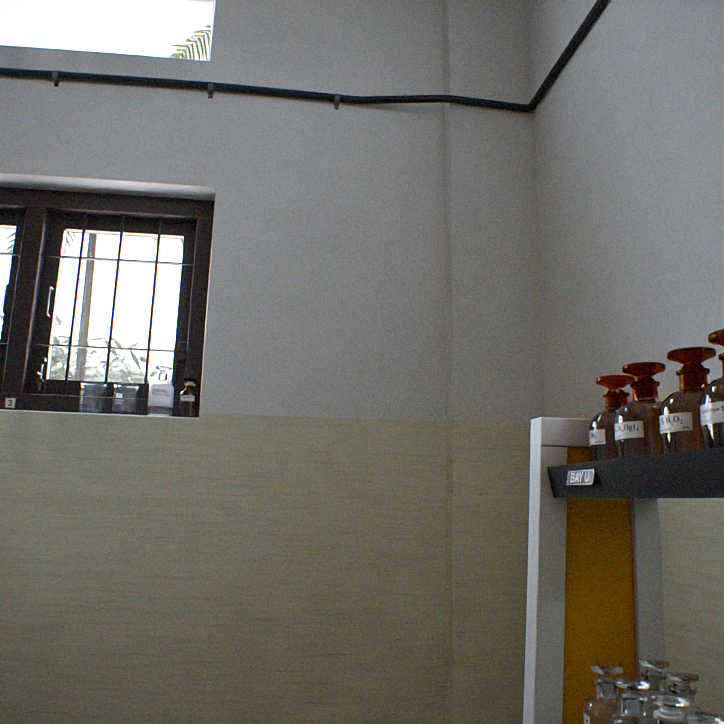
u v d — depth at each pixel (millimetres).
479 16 2248
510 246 2089
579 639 856
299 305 2021
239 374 1955
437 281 2097
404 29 2266
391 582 1896
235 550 1856
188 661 1781
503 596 1871
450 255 2066
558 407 1895
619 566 883
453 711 1791
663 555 1342
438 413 2013
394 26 2263
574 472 804
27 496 1807
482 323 2025
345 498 1926
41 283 2073
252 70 2156
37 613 1752
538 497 883
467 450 1940
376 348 2027
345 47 2220
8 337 2034
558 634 846
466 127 2152
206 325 1971
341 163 2132
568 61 1920
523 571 1893
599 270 1685
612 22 1656
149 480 1861
